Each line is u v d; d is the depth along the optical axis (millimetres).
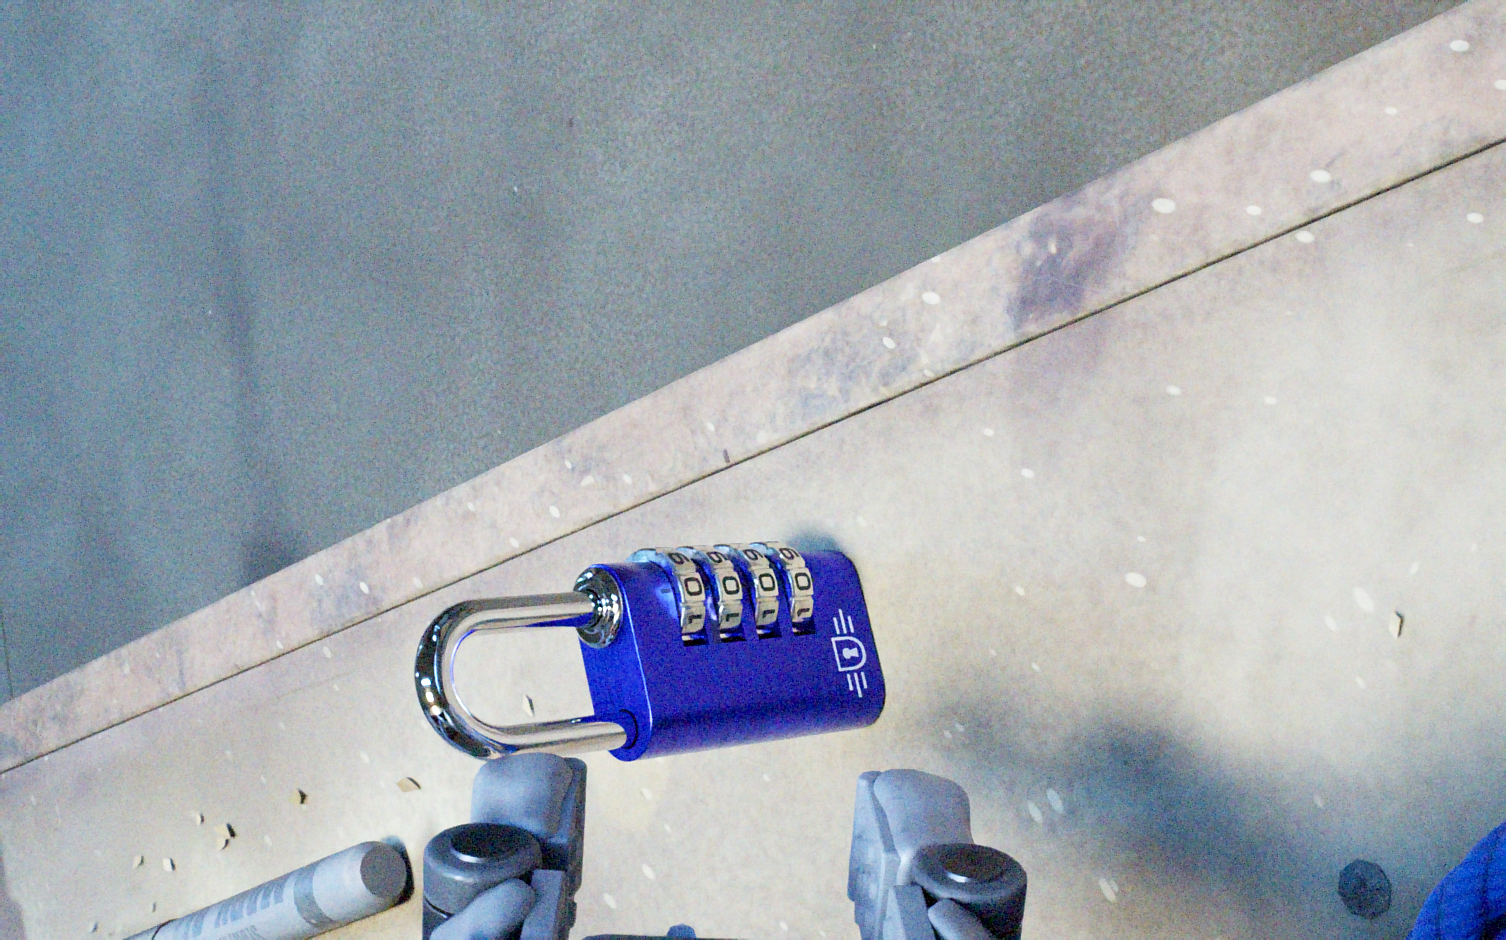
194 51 2268
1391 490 271
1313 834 281
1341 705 277
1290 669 283
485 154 1880
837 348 344
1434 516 267
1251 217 286
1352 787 276
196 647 505
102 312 2439
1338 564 277
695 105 1671
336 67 2060
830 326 346
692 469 372
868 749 341
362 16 2023
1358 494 275
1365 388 274
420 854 437
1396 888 272
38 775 572
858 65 1539
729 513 365
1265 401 285
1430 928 252
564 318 1801
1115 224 303
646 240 1719
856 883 256
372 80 2013
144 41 2350
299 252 2117
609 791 390
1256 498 286
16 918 584
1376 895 273
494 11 1867
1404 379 270
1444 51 265
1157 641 299
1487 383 261
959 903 230
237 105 2202
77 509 2497
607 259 1756
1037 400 314
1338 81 276
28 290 2585
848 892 262
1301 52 1267
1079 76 1390
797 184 1588
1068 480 310
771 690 321
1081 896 310
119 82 2397
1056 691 312
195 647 506
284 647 476
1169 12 1337
